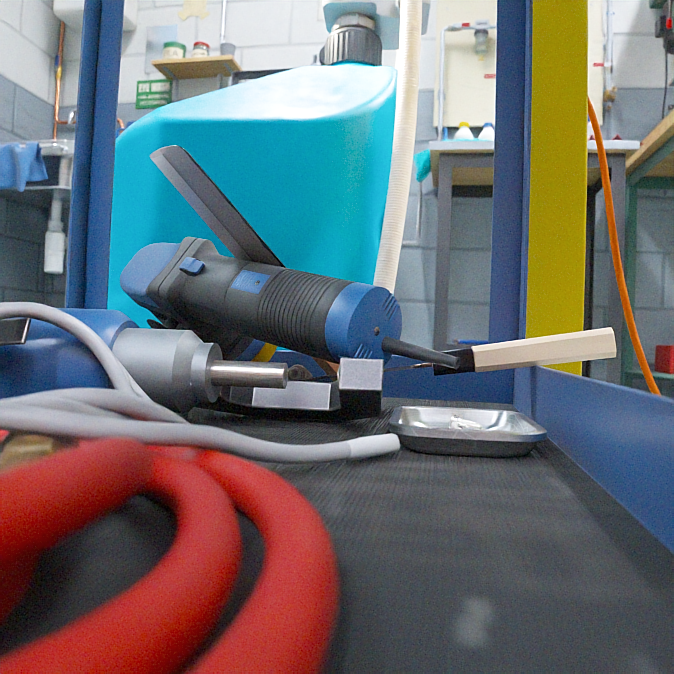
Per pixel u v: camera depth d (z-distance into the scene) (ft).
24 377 1.040
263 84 2.747
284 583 0.314
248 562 0.463
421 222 7.314
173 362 1.047
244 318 1.265
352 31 3.015
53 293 8.185
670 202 6.816
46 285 8.201
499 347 1.412
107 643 0.247
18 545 0.278
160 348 1.060
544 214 1.933
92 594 0.391
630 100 6.906
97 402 0.680
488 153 5.818
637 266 6.873
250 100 2.621
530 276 1.938
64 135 8.183
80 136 1.996
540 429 0.935
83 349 1.033
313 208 2.471
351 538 0.530
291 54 7.631
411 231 7.334
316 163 2.472
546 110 1.935
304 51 7.602
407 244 6.166
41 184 6.407
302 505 0.466
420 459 0.899
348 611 0.385
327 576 0.346
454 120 7.161
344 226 2.502
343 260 2.501
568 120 1.923
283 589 0.305
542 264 1.932
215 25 7.816
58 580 0.410
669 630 0.365
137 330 1.106
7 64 7.230
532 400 1.416
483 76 7.107
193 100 2.643
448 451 0.928
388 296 1.185
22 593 0.349
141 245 2.521
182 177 1.214
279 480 0.543
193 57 7.331
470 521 0.592
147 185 2.521
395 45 3.265
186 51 7.674
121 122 7.937
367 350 1.157
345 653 0.332
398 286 7.356
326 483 0.729
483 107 7.103
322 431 1.134
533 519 0.604
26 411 0.557
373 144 2.577
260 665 0.236
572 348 1.380
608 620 0.379
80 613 0.363
